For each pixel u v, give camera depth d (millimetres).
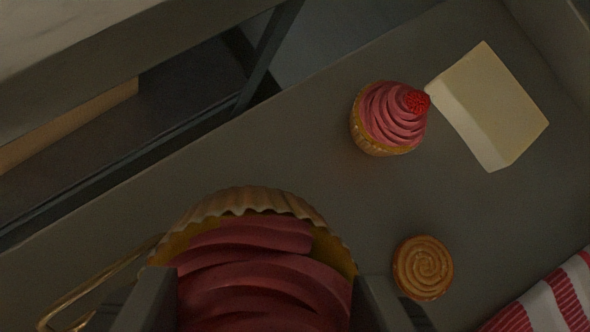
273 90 1282
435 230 493
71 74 553
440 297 478
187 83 1094
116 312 112
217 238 141
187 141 1282
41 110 584
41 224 1156
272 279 133
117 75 627
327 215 471
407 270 470
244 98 1155
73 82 572
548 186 536
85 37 503
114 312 112
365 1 841
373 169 492
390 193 491
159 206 438
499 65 519
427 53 538
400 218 487
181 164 450
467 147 523
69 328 379
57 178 987
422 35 542
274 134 477
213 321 131
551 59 565
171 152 1266
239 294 131
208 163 456
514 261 506
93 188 1202
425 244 480
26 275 400
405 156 504
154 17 553
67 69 538
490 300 490
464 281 488
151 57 640
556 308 492
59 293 403
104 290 412
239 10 672
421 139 477
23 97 532
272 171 468
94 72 582
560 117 562
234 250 139
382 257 474
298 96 491
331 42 978
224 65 1123
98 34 513
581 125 567
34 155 986
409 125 449
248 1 663
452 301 480
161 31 593
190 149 455
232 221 142
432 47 541
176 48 662
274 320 126
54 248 410
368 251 472
